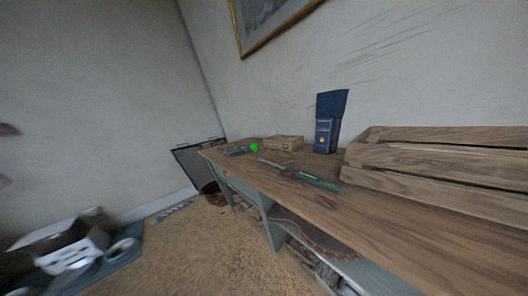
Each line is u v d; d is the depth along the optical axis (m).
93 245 0.833
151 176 1.117
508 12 0.219
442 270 0.135
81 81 0.743
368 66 0.370
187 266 0.738
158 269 0.742
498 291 0.117
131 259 0.814
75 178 0.847
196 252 0.809
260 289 0.603
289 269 0.664
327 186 0.272
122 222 1.076
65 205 0.857
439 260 0.143
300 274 0.580
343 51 0.393
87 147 0.837
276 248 0.658
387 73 0.351
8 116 0.643
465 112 0.295
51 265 0.733
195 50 1.014
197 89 1.126
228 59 0.787
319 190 0.283
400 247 0.159
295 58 0.504
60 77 0.698
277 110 0.703
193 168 1.214
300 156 0.489
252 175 0.390
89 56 0.733
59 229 0.748
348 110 0.460
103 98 0.814
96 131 0.839
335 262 0.298
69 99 0.737
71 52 0.694
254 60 0.650
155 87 0.951
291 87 0.576
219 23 0.697
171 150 1.073
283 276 0.639
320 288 0.528
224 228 0.956
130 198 1.073
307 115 0.587
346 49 0.386
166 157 1.144
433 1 0.260
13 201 0.729
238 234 0.894
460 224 0.177
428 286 0.128
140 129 0.973
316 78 0.485
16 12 0.579
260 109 0.800
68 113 0.750
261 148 0.660
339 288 0.439
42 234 0.726
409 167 0.198
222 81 0.953
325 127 0.425
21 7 0.582
